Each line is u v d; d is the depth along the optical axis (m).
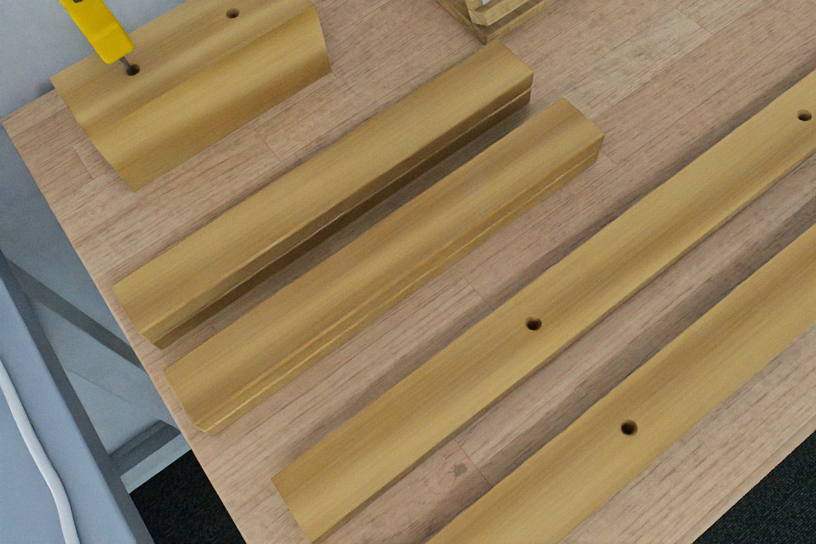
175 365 0.408
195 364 0.408
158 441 1.210
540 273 0.456
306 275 0.429
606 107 0.512
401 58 0.550
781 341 0.402
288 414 0.426
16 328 0.468
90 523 0.406
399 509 0.396
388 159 0.463
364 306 0.418
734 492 0.386
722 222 0.451
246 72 0.492
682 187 0.454
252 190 0.504
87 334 0.714
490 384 0.405
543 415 0.414
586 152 0.462
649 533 0.380
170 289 0.432
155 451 1.234
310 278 0.427
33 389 0.447
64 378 0.473
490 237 0.468
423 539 0.388
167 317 0.426
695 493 0.387
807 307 0.410
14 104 0.576
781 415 0.403
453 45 0.551
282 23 0.481
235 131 0.530
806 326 0.405
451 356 0.414
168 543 1.216
